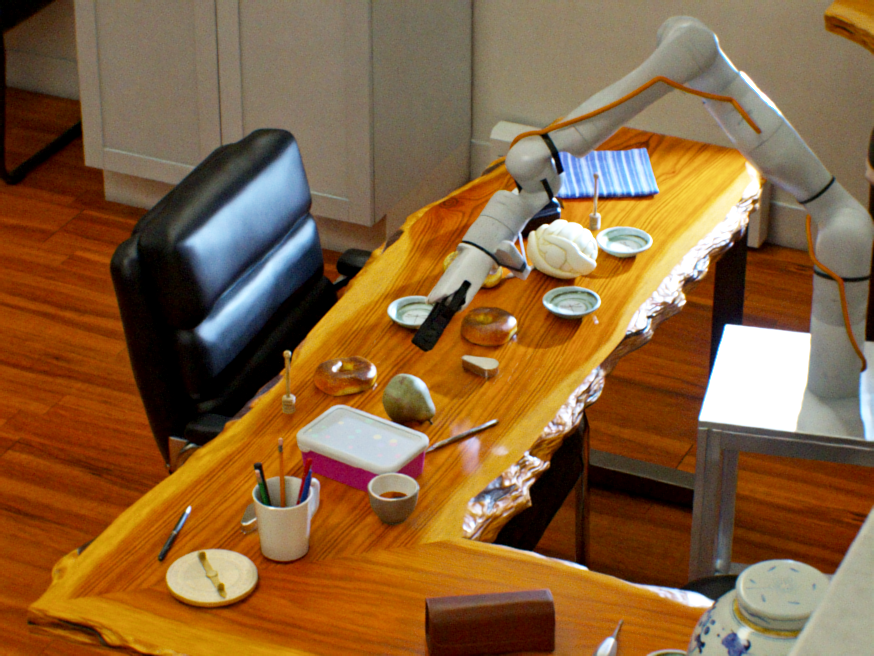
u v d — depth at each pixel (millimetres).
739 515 5145
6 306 5887
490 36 6237
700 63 4054
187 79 5976
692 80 4141
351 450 3838
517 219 4074
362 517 3786
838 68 5873
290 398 4028
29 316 5847
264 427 4002
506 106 6311
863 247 4154
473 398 4078
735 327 4513
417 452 3840
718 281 4888
